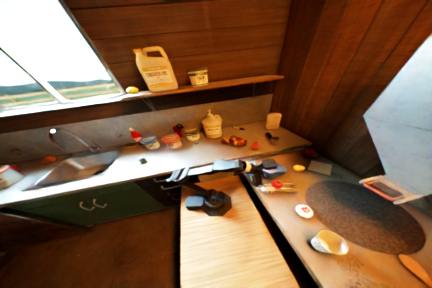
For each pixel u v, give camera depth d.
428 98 0.291
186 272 0.583
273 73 1.097
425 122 0.305
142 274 1.024
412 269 0.419
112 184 0.855
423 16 0.421
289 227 0.563
